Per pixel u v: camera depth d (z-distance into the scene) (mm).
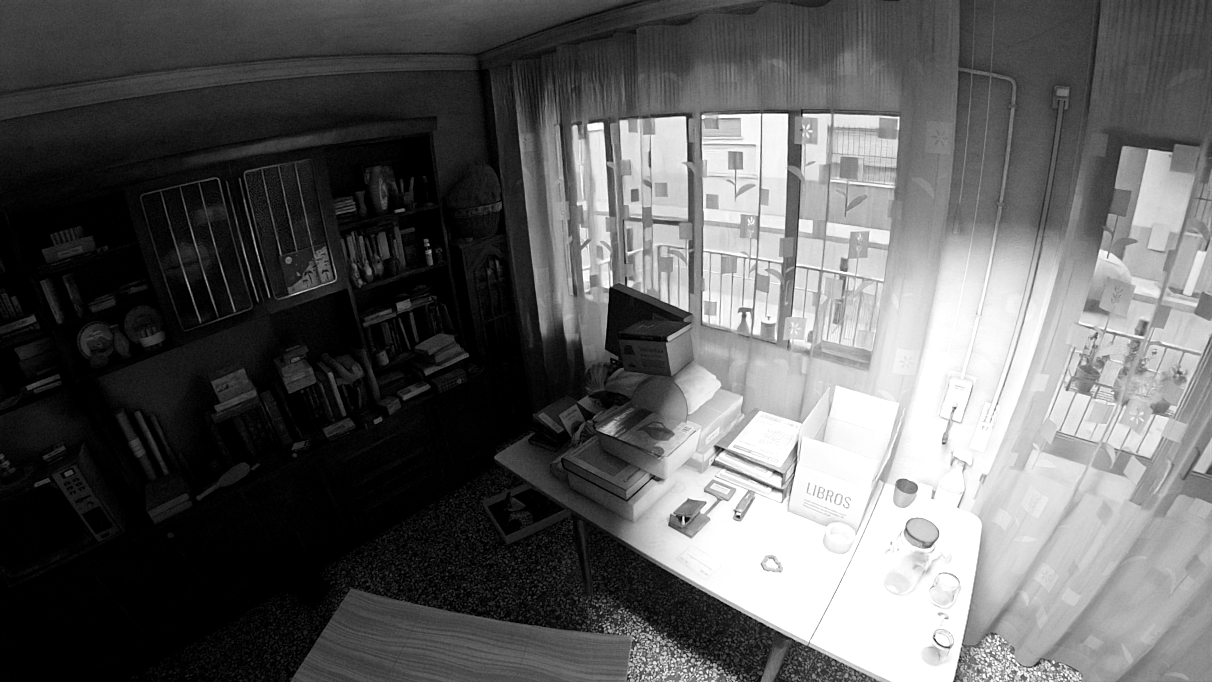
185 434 1872
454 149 2705
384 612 1219
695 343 2150
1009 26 1005
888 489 1562
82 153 1284
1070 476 1312
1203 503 887
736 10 1570
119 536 1421
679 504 1625
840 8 1178
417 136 2238
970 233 1329
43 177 1191
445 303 2782
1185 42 623
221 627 1777
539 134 2377
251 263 1767
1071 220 987
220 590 1744
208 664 1582
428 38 1990
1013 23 993
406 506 2577
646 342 1755
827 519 1430
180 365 1806
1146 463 1094
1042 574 1345
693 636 1841
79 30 830
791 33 1345
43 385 1213
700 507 1478
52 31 771
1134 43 733
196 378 1878
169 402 1789
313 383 2125
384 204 2271
